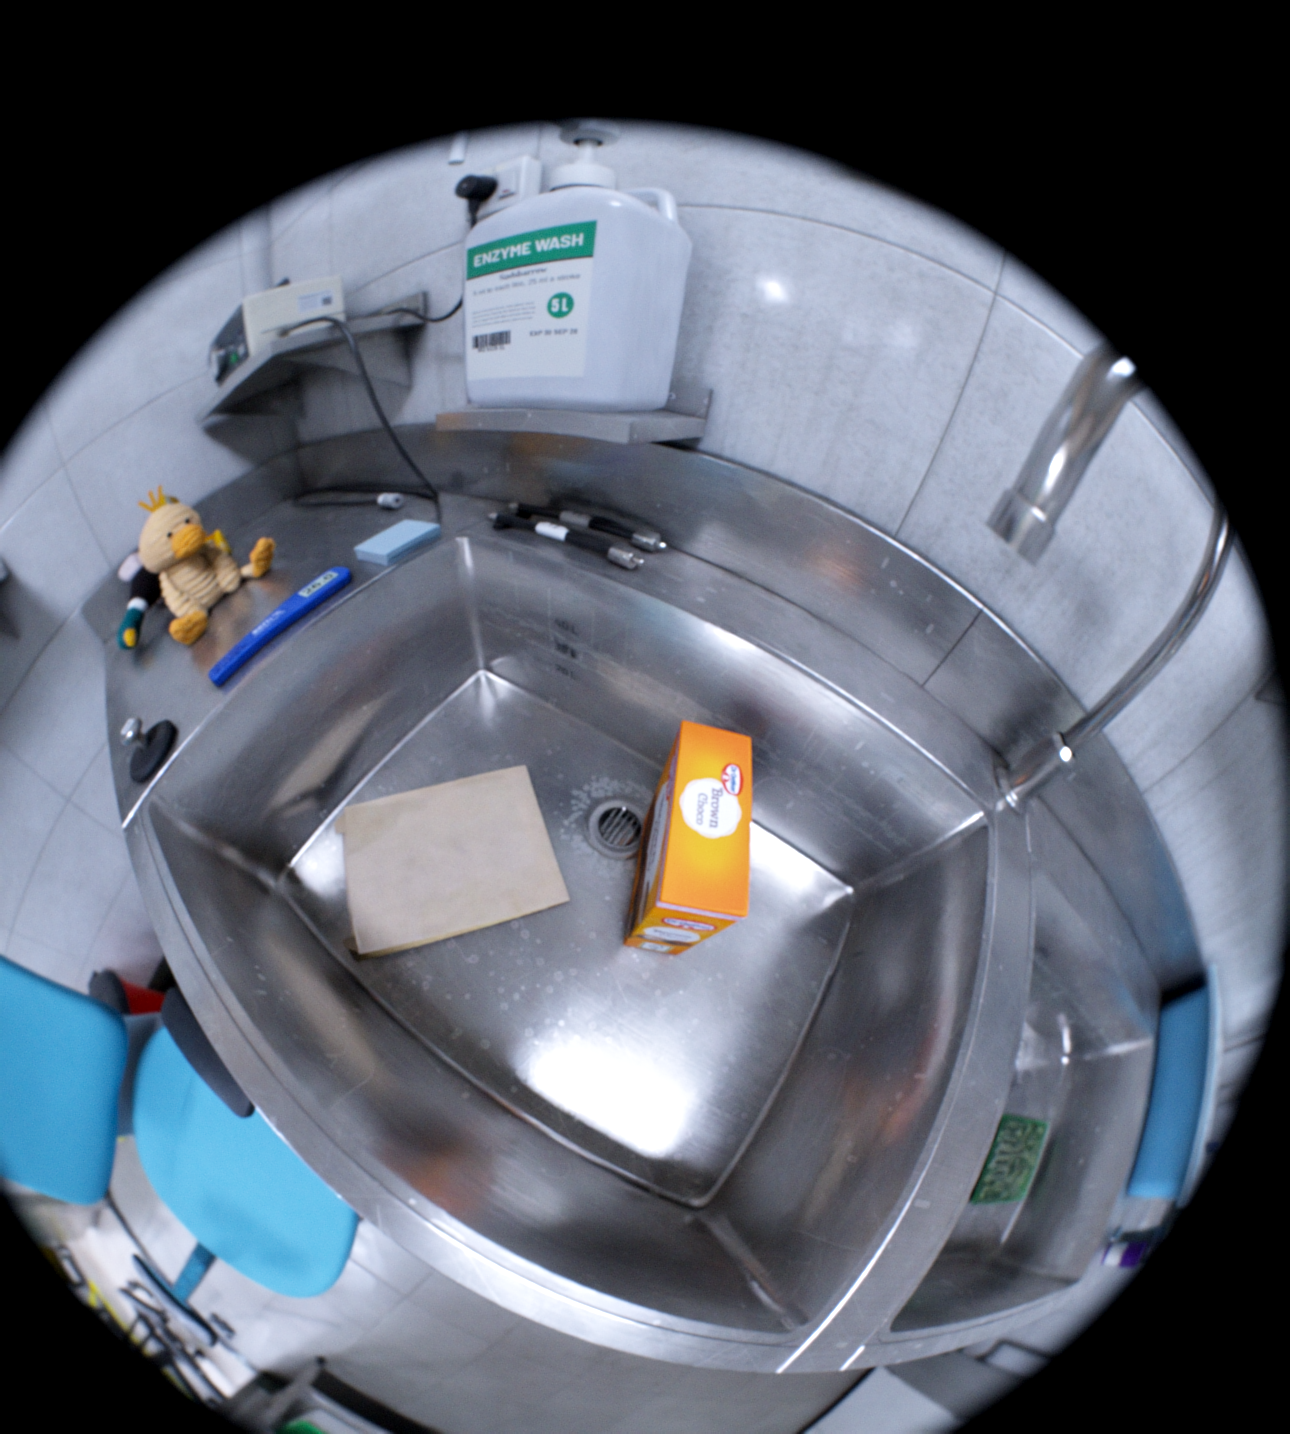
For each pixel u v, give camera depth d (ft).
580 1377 1.219
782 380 0.582
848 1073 0.864
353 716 1.325
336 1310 1.266
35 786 0.781
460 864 1.372
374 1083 0.666
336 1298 1.370
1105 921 0.700
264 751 1.025
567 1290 0.348
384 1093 0.657
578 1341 1.533
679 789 0.928
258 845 1.156
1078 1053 0.925
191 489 1.046
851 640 1.113
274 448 1.378
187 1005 0.900
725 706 1.241
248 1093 0.431
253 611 1.028
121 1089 0.803
